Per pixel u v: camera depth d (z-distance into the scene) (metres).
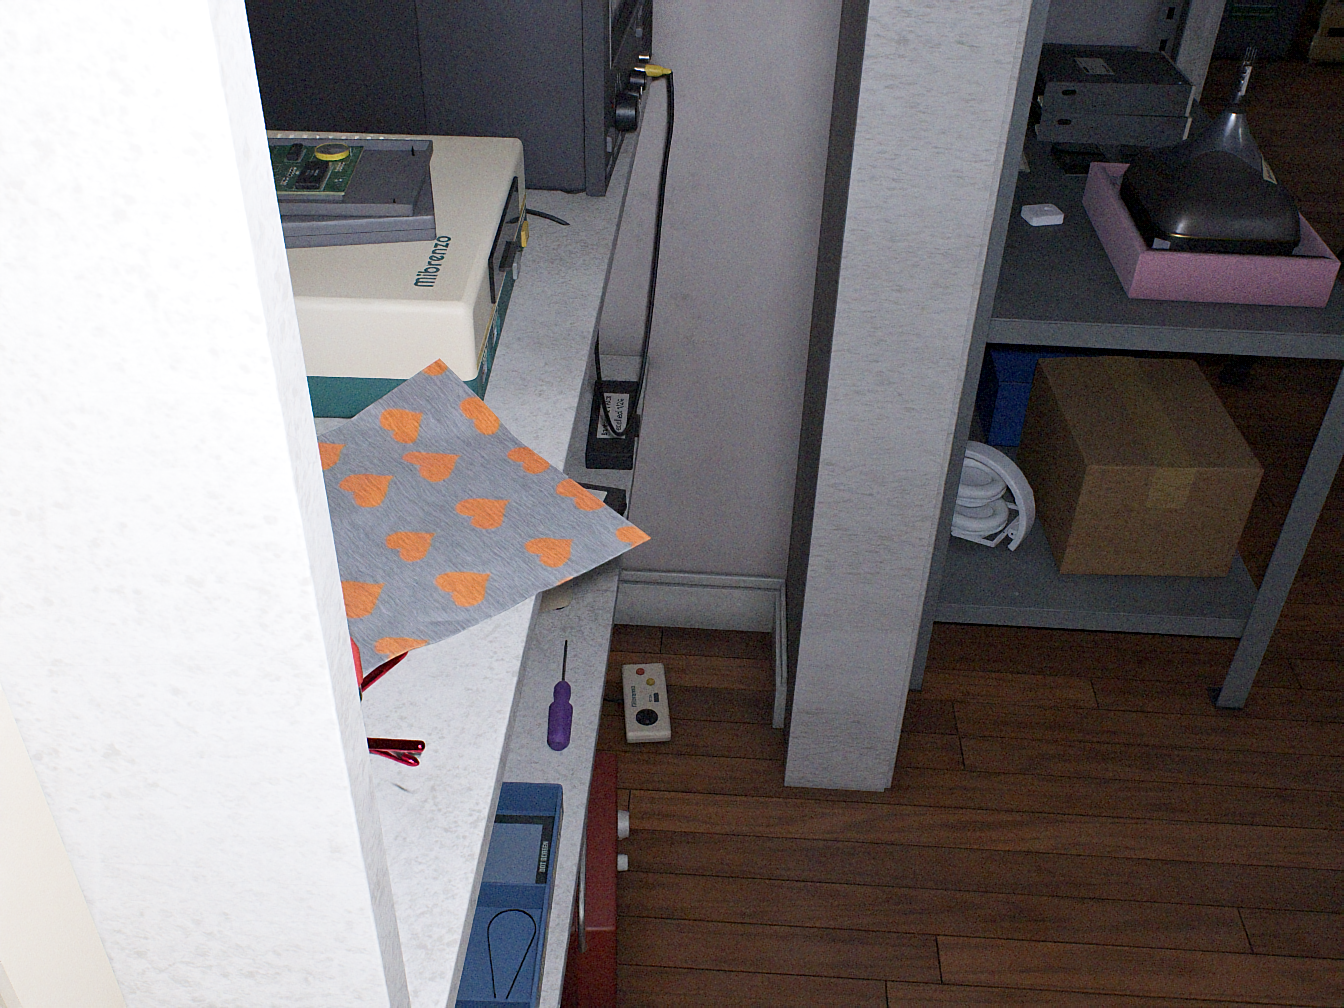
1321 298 1.418
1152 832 1.530
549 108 0.990
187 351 0.250
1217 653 1.785
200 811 0.330
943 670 1.744
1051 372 1.756
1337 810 1.564
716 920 1.416
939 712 1.680
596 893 1.272
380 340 0.731
